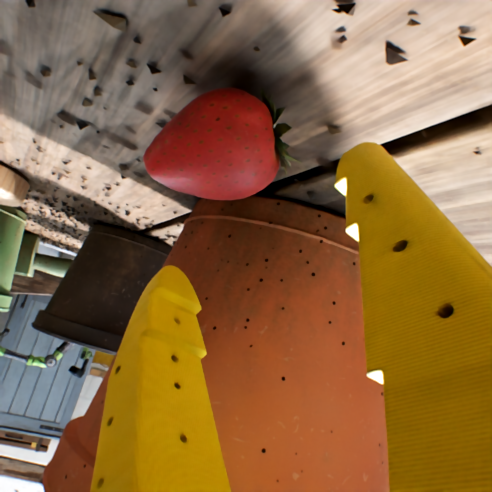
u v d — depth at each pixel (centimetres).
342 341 14.8
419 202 5.3
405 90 8.7
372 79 8.6
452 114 8.9
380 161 6.2
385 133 10.3
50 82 12.9
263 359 14.1
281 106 10.5
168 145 9.2
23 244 51.0
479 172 10.7
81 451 14.7
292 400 13.8
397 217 5.3
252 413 13.5
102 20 9.4
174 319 9.3
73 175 22.1
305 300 14.8
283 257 15.2
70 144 17.7
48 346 354.3
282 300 14.7
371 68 8.4
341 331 14.9
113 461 7.0
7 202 25.8
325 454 13.7
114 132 15.1
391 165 6.1
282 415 13.6
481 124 9.1
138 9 8.7
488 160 10.1
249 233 15.8
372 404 15.1
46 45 11.0
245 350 14.2
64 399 357.6
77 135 16.5
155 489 6.5
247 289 14.9
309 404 13.9
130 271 30.4
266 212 15.9
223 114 8.8
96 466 7.3
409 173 11.8
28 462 348.7
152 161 9.5
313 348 14.4
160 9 8.5
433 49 7.5
